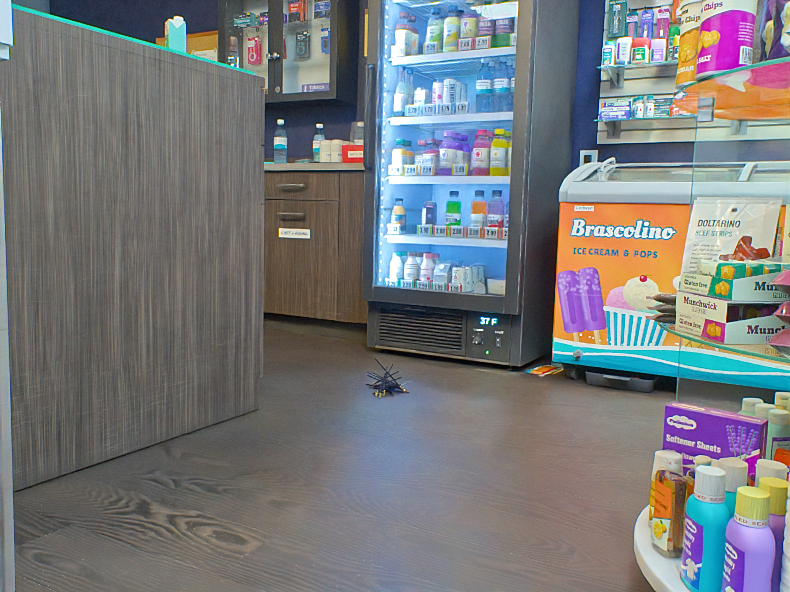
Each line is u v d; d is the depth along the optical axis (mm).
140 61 1863
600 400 2642
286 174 3793
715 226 1314
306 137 4253
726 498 1148
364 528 1515
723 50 1051
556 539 1490
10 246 1599
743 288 1048
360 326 3711
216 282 2166
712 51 1060
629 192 2732
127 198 1860
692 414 1357
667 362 2728
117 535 1456
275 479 1777
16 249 1612
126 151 1846
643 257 2739
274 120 4358
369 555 1397
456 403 2541
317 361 3188
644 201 2709
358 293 3635
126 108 1837
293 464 1885
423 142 3345
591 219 2822
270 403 2474
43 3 5217
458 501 1672
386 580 1304
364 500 1662
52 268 1692
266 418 2294
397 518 1569
